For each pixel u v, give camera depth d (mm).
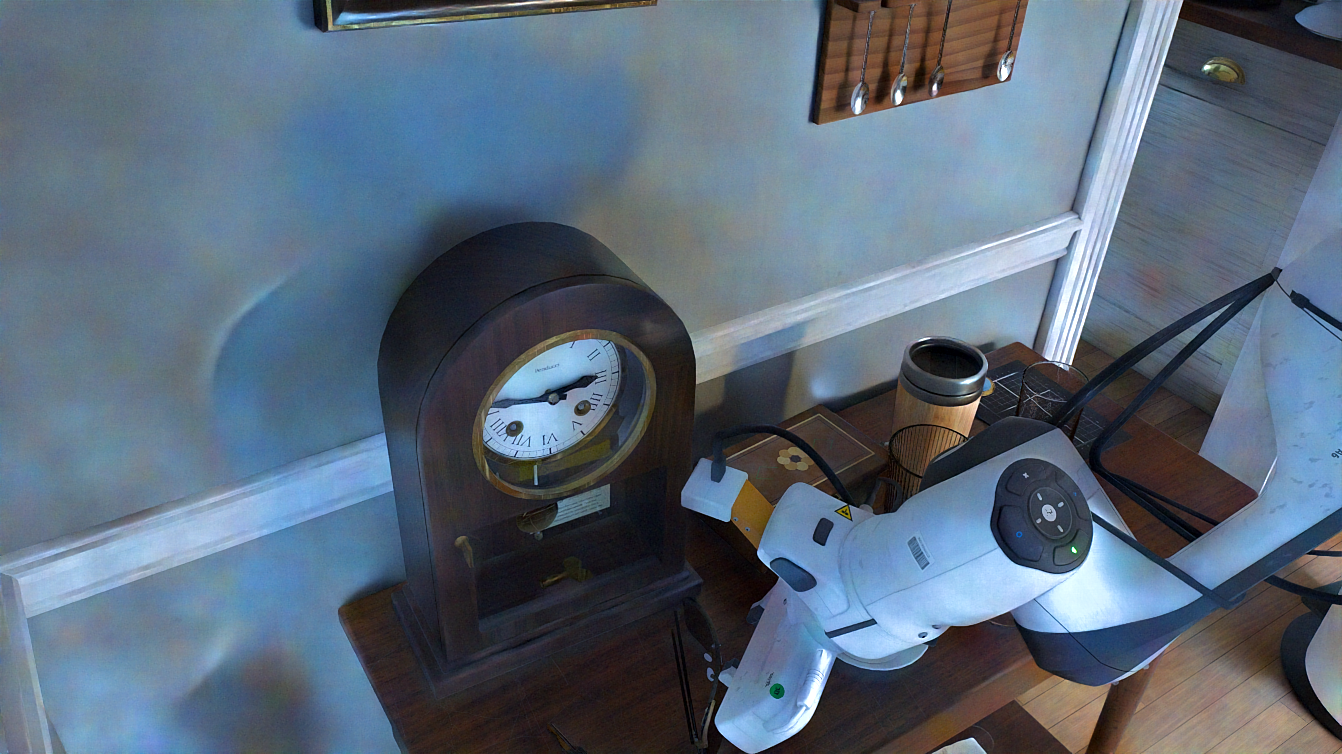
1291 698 1900
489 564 1000
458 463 794
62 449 804
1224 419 2345
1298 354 589
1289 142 2172
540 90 869
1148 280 2554
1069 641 685
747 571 1054
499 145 874
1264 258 2295
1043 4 1146
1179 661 1961
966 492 631
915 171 1171
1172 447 1238
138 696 959
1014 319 1433
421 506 825
